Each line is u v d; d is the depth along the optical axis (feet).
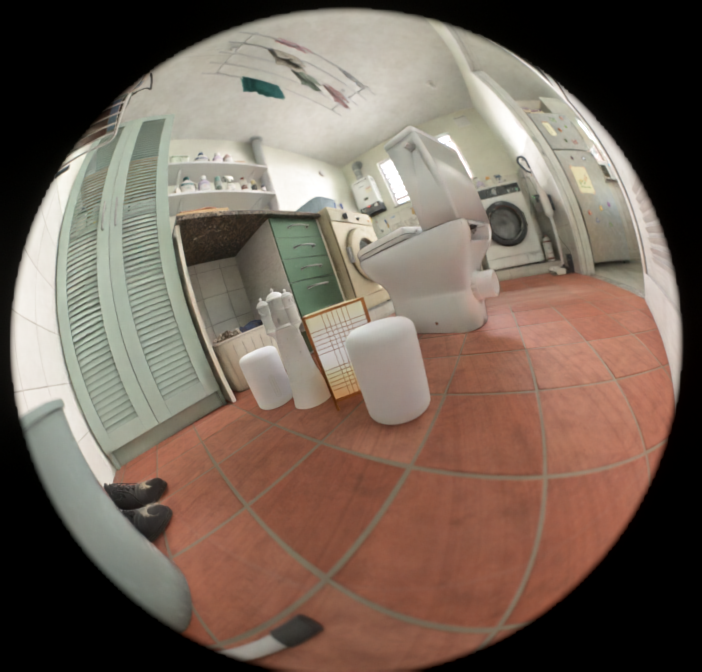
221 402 2.761
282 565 0.494
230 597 0.273
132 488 0.742
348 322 1.612
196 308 2.436
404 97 3.691
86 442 0.801
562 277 3.136
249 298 4.882
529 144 2.150
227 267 4.536
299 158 6.585
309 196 6.886
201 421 2.354
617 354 0.597
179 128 2.284
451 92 2.954
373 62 1.872
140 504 0.695
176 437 2.001
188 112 1.880
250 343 3.205
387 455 1.042
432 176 1.603
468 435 0.934
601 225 1.993
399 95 3.587
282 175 5.919
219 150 3.940
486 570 0.263
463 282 2.201
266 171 5.023
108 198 1.060
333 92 2.671
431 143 1.540
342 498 0.837
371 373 1.187
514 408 0.932
